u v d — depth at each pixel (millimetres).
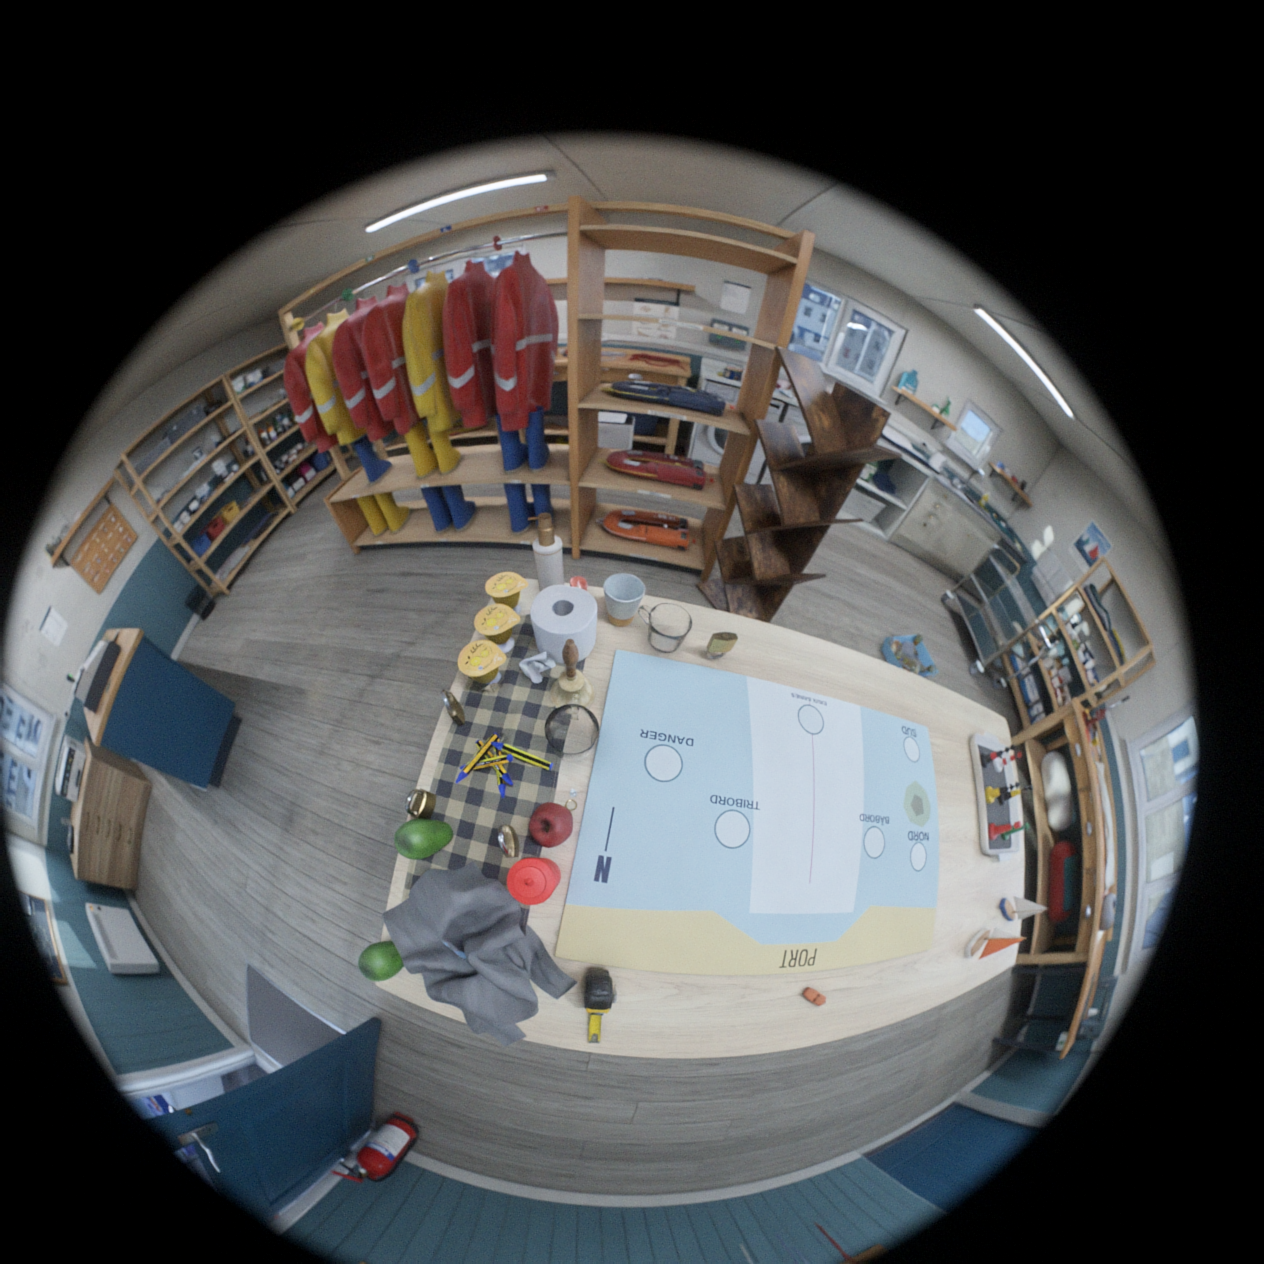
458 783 553
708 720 605
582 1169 609
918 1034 763
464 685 626
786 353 539
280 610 1676
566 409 2334
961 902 449
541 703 614
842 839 521
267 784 1227
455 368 743
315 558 1875
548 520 526
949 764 588
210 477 1180
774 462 903
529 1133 706
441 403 957
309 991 870
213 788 1178
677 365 1560
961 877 474
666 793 553
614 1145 687
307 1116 299
